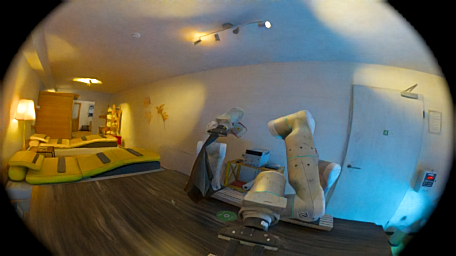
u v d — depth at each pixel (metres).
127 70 2.506
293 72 1.702
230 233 0.252
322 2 0.537
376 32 0.605
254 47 1.491
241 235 0.246
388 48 0.720
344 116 1.388
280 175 0.435
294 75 1.698
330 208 1.367
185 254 0.418
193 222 0.675
